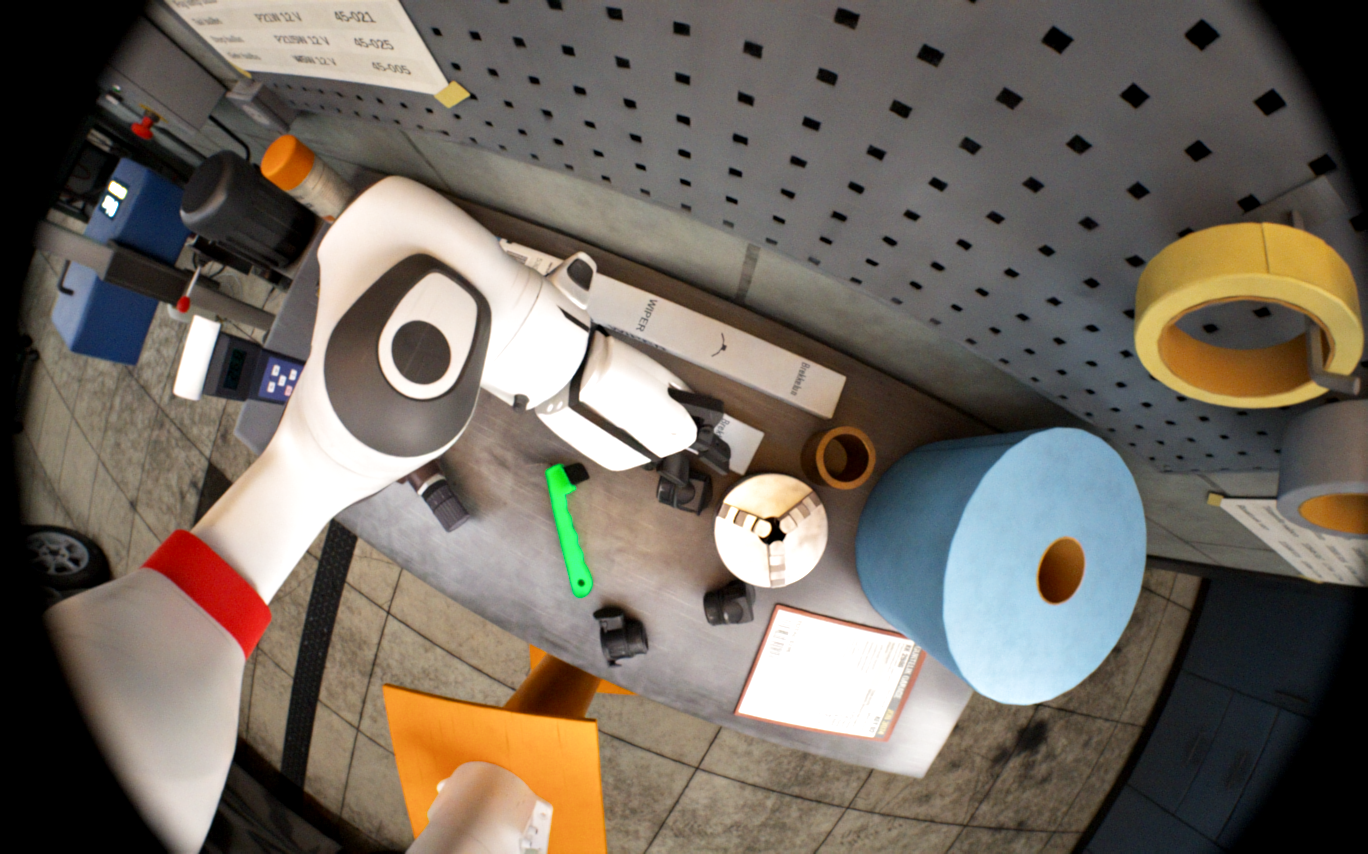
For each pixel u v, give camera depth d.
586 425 0.365
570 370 0.312
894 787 1.345
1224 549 0.494
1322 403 0.149
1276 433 0.202
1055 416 0.452
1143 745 1.303
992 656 0.332
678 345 0.566
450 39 0.242
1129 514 0.348
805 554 0.509
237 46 0.277
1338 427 0.116
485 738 0.547
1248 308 0.150
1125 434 0.357
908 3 0.132
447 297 0.223
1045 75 0.129
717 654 0.550
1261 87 0.071
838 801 1.339
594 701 1.376
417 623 1.388
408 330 0.201
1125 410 0.321
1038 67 0.127
